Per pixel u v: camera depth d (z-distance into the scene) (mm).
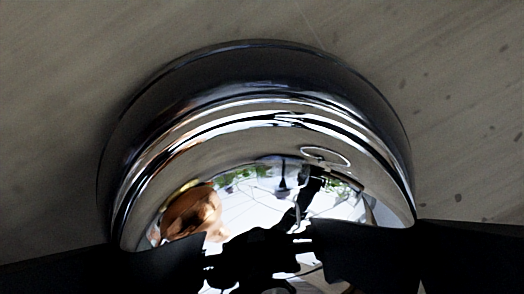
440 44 107
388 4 103
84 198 116
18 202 115
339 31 105
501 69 110
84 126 109
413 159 118
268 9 102
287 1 101
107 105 108
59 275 80
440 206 124
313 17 103
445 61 109
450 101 113
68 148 111
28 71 103
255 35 104
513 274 66
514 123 116
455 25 106
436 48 107
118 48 103
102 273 96
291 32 104
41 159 112
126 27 101
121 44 103
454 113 114
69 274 83
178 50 104
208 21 102
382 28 105
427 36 106
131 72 105
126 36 102
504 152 119
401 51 107
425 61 108
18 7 98
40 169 113
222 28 103
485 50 108
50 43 101
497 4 104
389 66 108
